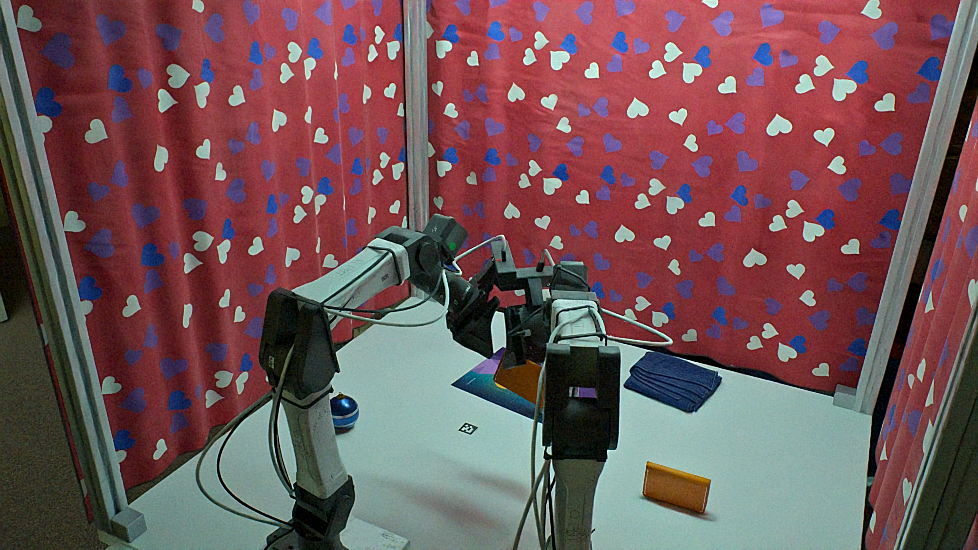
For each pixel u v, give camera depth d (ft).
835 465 4.853
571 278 3.955
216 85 4.436
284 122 5.031
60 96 3.596
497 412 5.301
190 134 4.302
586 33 5.471
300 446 3.623
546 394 3.005
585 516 3.127
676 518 4.394
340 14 5.308
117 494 4.153
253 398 5.310
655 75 5.336
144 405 4.410
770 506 4.500
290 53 4.926
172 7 4.021
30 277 3.637
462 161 6.334
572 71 5.629
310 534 3.845
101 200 3.884
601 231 5.983
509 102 5.940
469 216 6.503
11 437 9.151
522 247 6.351
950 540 2.010
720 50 5.080
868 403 5.326
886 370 5.631
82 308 3.974
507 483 4.637
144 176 4.092
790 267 5.433
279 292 3.408
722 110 5.233
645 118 5.476
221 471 4.685
